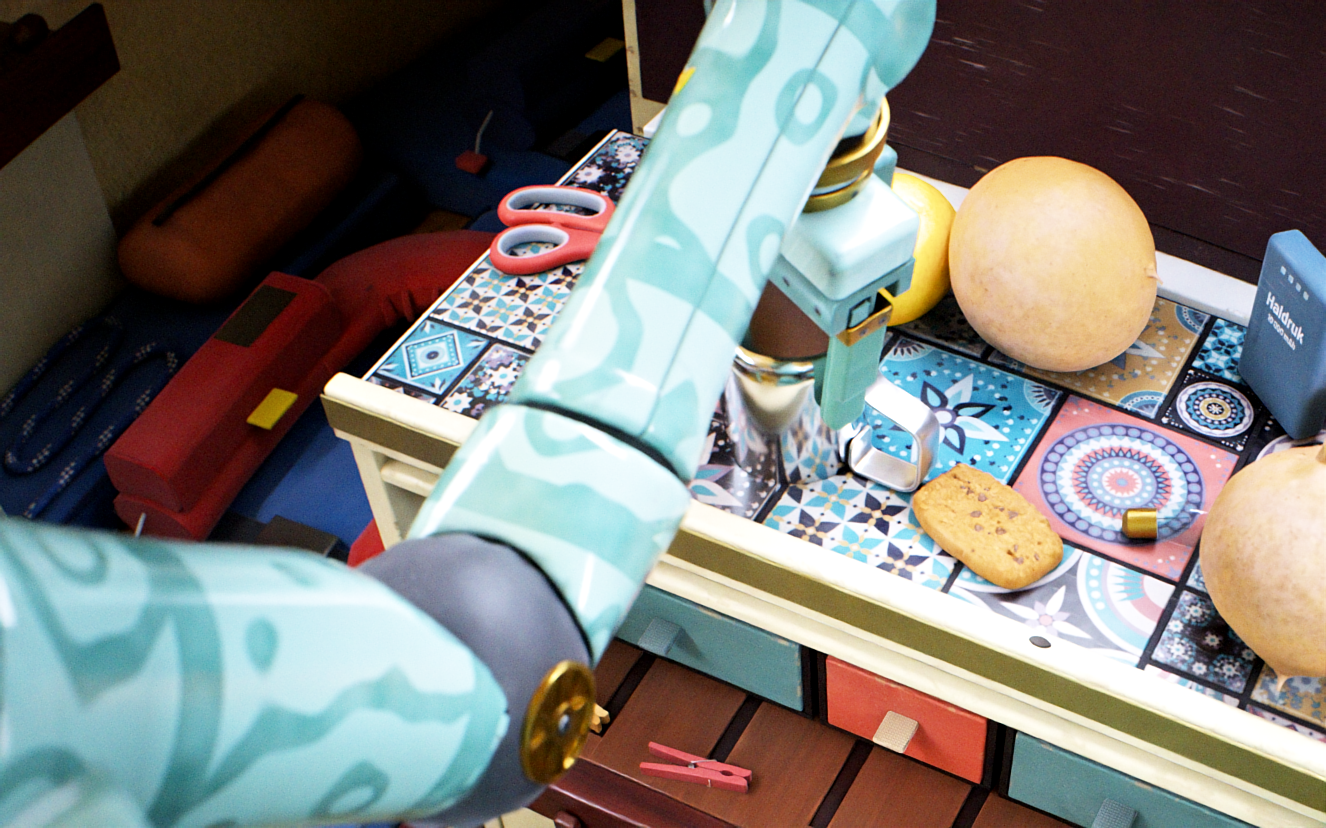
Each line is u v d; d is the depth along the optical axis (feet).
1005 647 2.357
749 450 2.486
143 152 4.464
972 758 3.321
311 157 4.303
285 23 4.740
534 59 4.516
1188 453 2.669
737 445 2.499
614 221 1.663
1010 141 2.847
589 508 1.558
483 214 4.571
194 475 3.605
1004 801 3.414
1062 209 2.471
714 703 3.463
